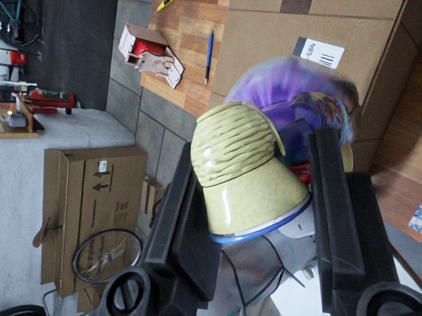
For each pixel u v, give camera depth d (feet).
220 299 1.450
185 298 0.218
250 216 0.195
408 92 1.446
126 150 8.366
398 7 0.979
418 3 1.068
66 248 7.851
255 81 0.468
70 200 7.295
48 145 7.230
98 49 10.506
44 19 15.197
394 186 1.525
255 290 1.679
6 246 7.597
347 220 0.172
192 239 0.224
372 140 1.379
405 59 1.243
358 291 0.167
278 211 0.194
